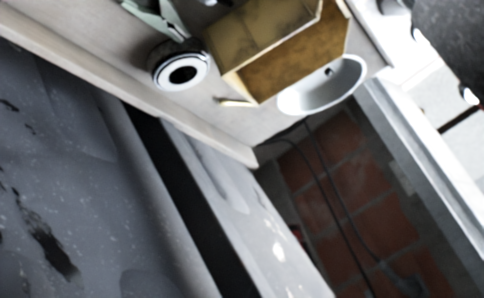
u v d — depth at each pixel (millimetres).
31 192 426
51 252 389
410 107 2664
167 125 663
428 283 2258
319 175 2808
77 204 466
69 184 482
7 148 448
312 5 554
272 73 651
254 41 571
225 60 580
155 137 650
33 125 513
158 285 462
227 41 592
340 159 2745
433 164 2352
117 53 606
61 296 362
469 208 2191
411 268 2326
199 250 544
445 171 2306
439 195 2055
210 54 661
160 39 611
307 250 2603
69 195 467
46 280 361
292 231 2682
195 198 576
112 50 600
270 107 808
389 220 2462
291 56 648
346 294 2504
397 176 2425
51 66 654
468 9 1142
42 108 556
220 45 594
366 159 2638
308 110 770
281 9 573
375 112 2360
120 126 693
